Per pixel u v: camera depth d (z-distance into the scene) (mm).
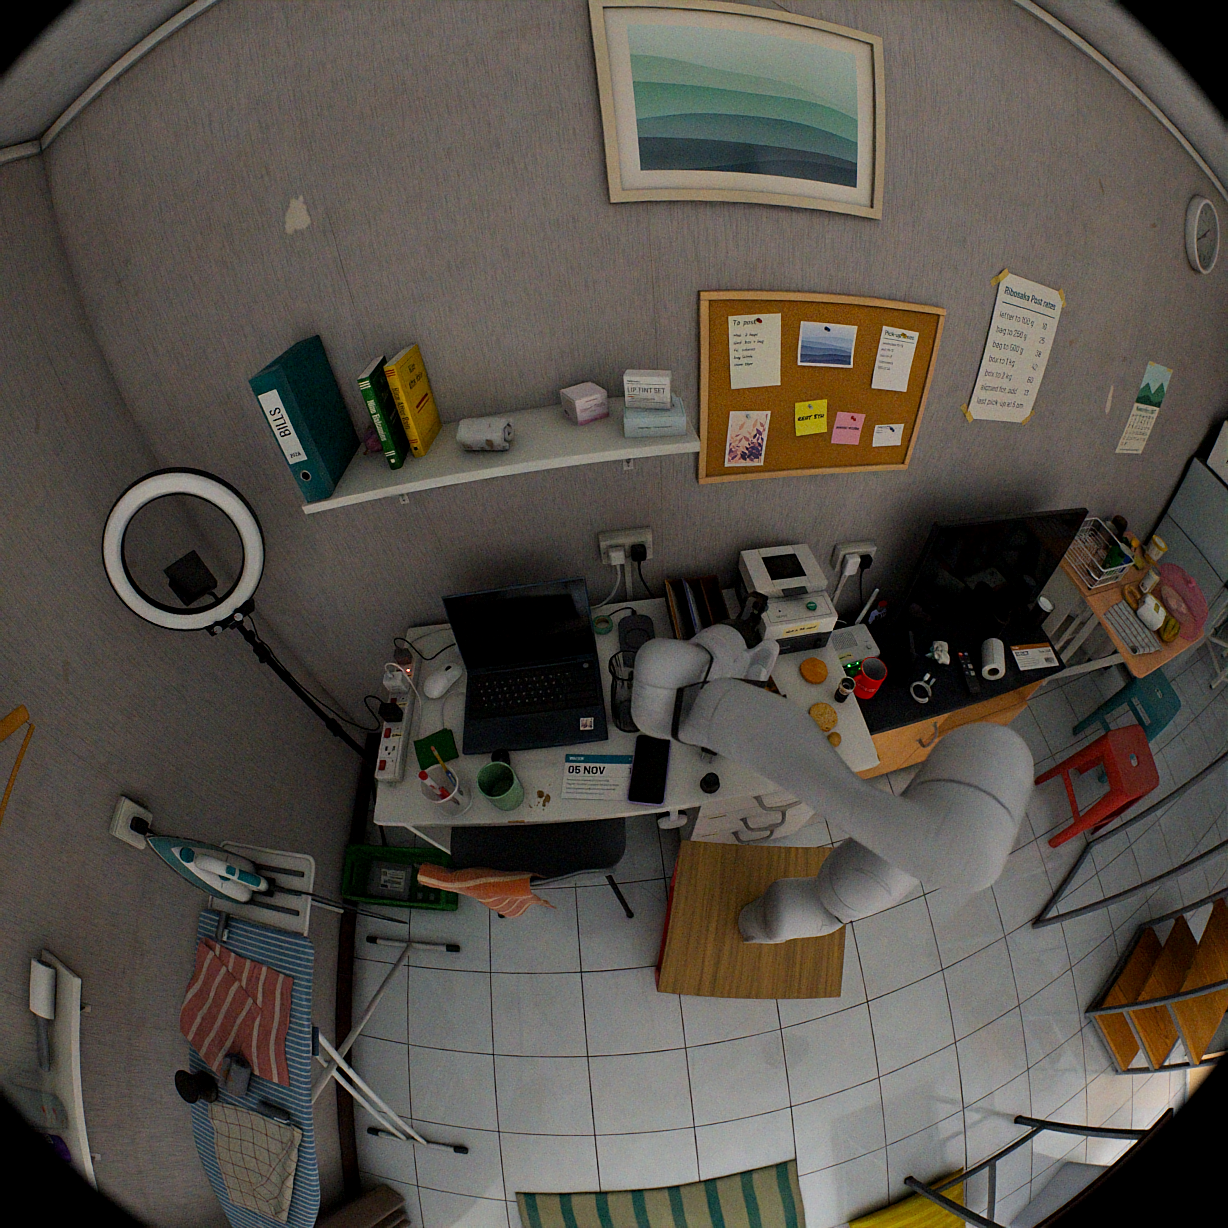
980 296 673
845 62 370
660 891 1342
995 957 886
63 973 221
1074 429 895
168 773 741
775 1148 635
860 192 554
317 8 249
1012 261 596
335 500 736
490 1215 497
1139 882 772
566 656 1102
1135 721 1258
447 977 1162
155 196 401
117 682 648
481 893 722
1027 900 981
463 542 1100
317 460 700
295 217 535
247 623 1150
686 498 1056
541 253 660
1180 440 855
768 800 999
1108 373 740
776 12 315
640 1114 800
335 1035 917
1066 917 754
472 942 1254
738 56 395
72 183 273
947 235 591
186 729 837
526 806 885
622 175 561
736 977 663
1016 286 632
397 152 496
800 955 669
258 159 435
